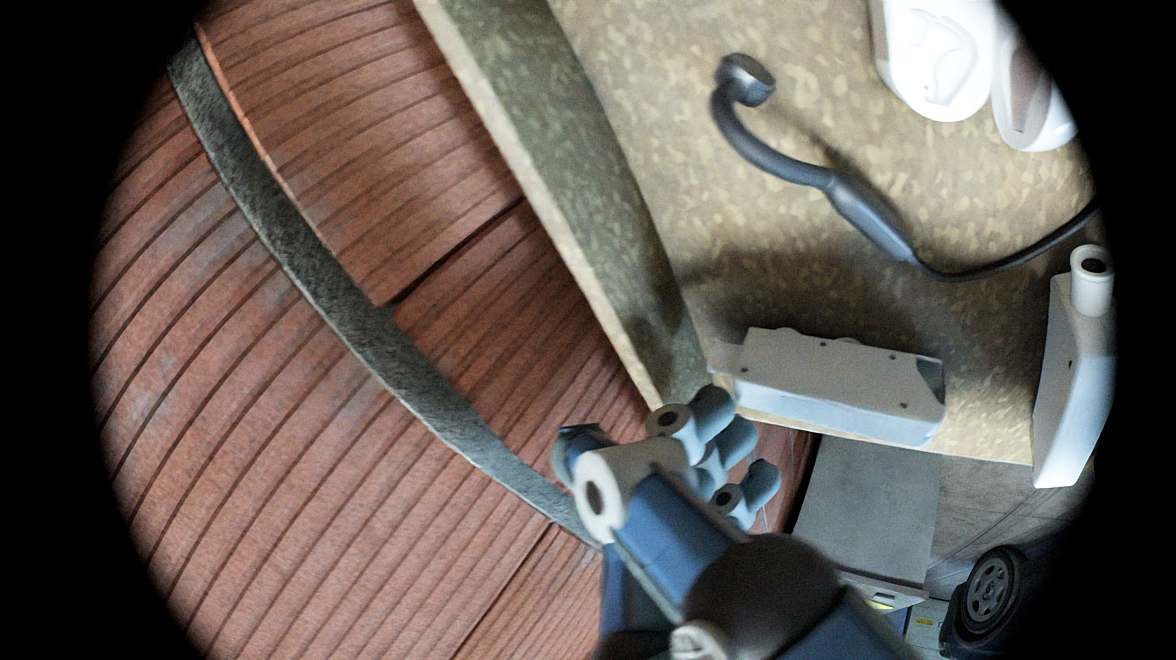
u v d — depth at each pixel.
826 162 0.112
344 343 0.117
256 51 0.064
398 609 0.128
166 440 0.058
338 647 0.099
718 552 0.064
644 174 0.168
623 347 0.185
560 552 0.215
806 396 0.149
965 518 1.206
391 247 0.127
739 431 0.179
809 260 0.148
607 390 0.242
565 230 0.143
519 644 0.189
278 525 0.091
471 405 0.164
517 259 0.178
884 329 0.144
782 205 0.137
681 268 0.202
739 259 0.173
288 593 0.088
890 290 0.129
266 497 0.089
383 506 0.129
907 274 0.118
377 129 0.113
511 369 0.181
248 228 0.082
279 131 0.083
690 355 0.231
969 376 0.121
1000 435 0.122
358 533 0.118
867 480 1.042
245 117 0.071
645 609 0.082
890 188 0.101
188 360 0.068
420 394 0.142
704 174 0.149
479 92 0.108
